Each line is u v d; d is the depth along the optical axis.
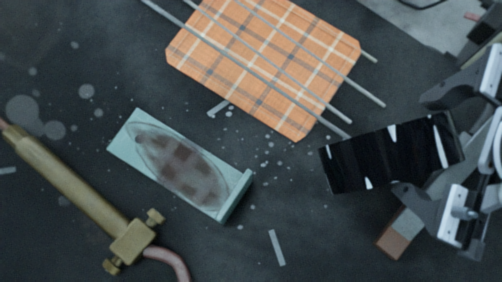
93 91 0.556
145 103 0.553
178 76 0.560
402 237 0.501
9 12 0.579
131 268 0.510
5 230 0.519
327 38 0.567
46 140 0.542
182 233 0.518
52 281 0.507
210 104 0.552
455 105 0.420
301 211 0.524
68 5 0.581
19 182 0.531
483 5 1.239
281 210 0.524
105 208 0.497
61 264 0.511
